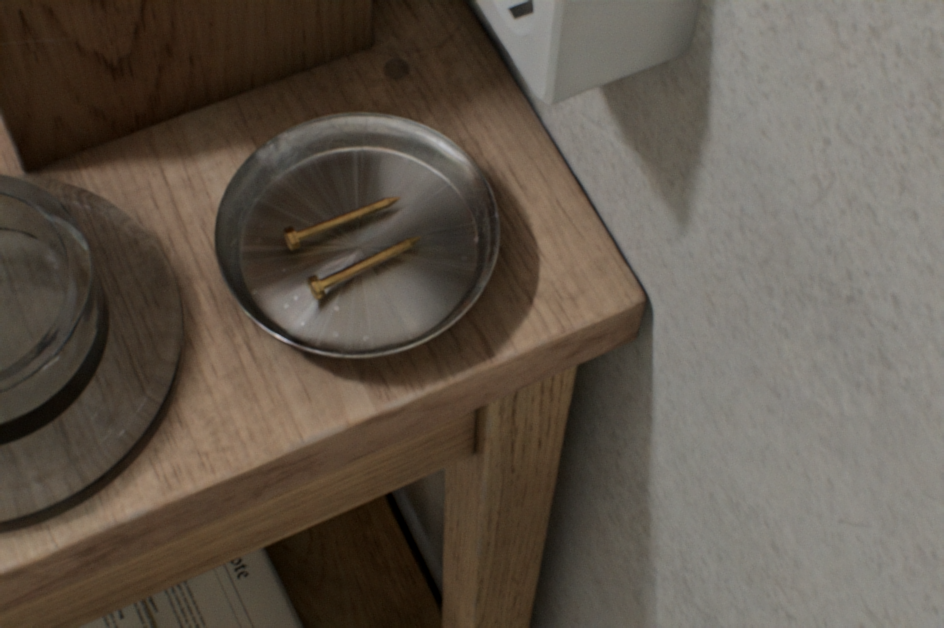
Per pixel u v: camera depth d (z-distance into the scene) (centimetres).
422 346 57.2
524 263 59.1
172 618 113.5
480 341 57.4
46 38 55.0
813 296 45.8
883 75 37.6
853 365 45.0
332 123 59.5
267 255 57.7
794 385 49.5
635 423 66.7
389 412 56.1
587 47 44.7
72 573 55.0
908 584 47.0
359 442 57.1
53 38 55.2
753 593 60.6
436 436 67.8
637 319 59.7
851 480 48.1
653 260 57.3
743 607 62.3
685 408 60.0
